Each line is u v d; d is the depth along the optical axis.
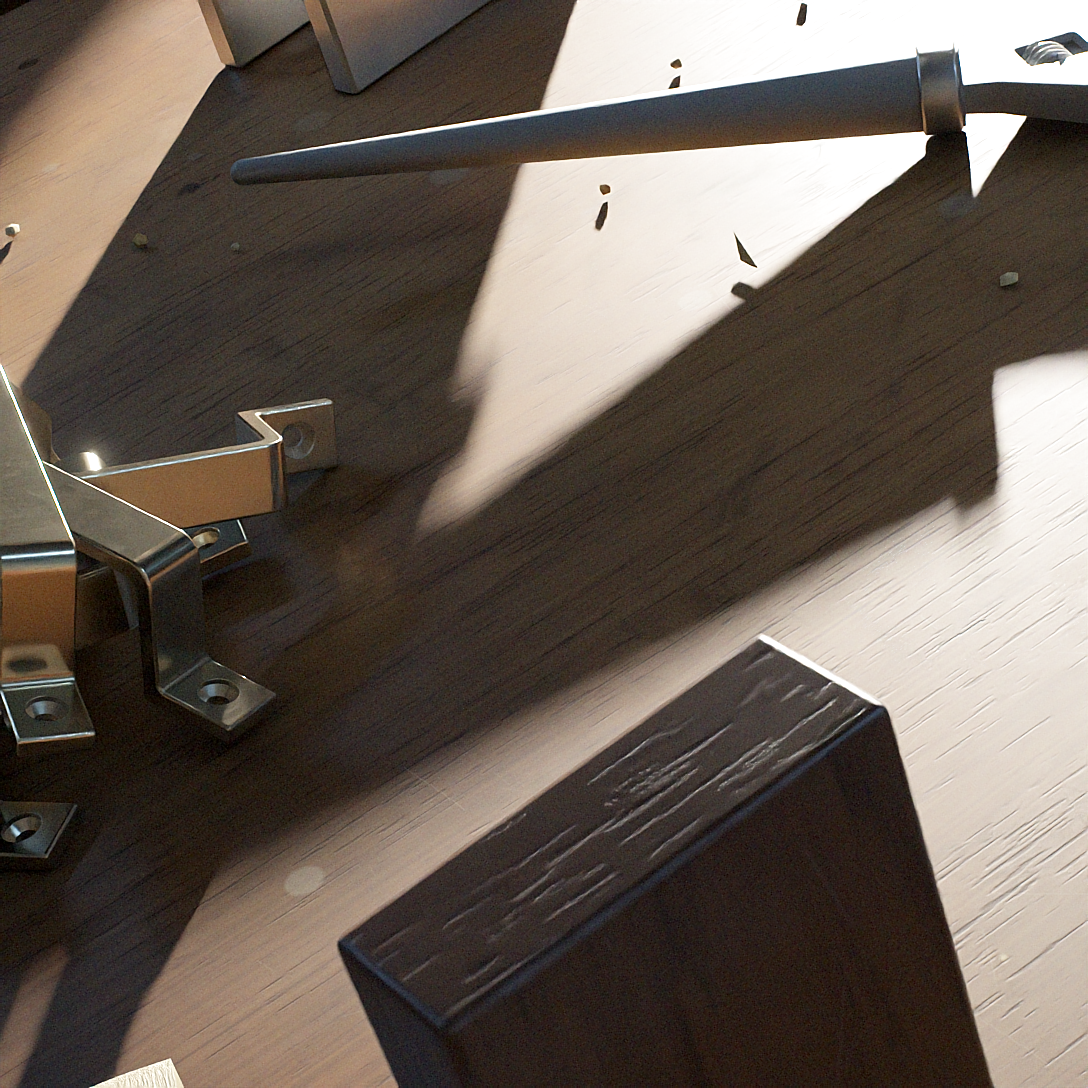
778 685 0.317
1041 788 0.604
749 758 0.309
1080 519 0.673
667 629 0.682
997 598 0.658
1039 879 0.584
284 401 0.812
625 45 0.931
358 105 0.949
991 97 0.815
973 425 0.714
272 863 0.653
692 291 0.800
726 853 0.303
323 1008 0.610
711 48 0.913
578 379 0.780
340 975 0.617
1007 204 0.791
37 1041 0.627
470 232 0.860
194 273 0.887
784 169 0.839
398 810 0.656
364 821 0.656
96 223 0.932
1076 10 0.868
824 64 0.884
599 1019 0.300
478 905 0.302
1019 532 0.675
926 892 0.324
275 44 1.004
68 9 1.080
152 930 0.646
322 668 0.707
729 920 0.306
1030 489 0.687
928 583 0.669
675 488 0.727
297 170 0.846
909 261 0.782
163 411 0.826
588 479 0.740
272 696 0.694
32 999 0.638
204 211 0.918
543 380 0.784
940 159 0.820
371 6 0.948
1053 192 0.790
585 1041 0.300
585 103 0.837
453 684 0.687
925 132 0.824
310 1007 0.612
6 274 0.921
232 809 0.672
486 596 0.712
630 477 0.736
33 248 0.930
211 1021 0.617
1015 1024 0.554
